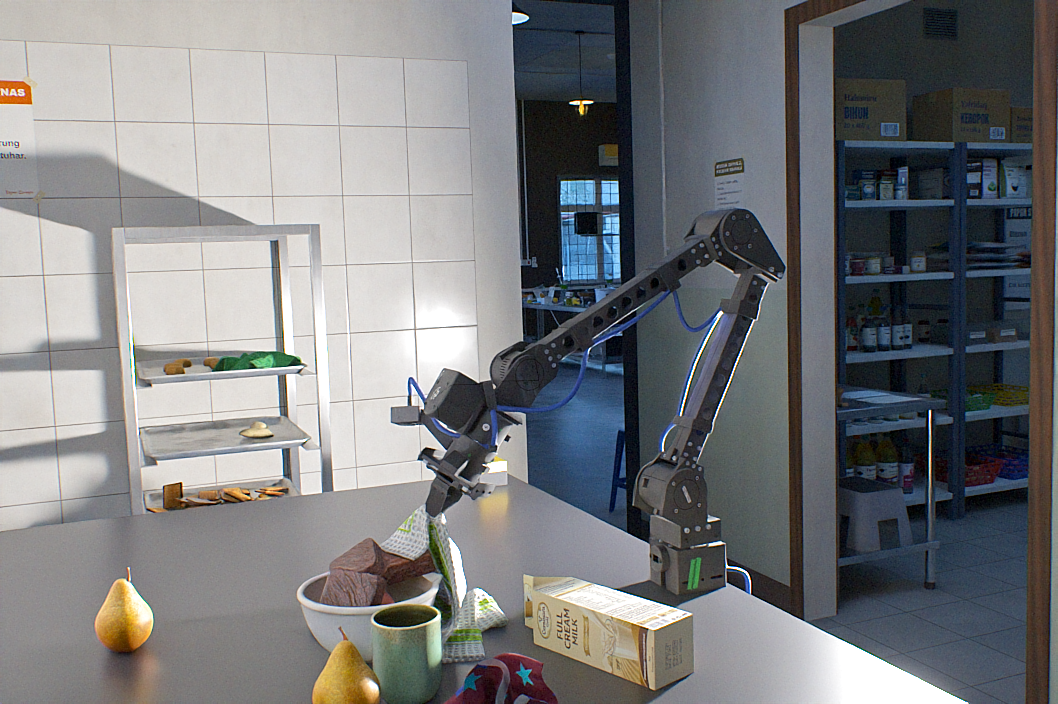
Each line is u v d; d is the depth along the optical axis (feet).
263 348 9.386
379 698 3.579
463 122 9.975
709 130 13.673
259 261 9.316
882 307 16.299
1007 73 18.523
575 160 50.280
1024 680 10.577
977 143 16.430
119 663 4.251
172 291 9.043
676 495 4.797
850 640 11.813
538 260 49.898
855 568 14.455
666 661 3.846
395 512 6.663
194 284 9.111
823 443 12.382
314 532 6.233
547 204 49.868
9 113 8.443
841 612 12.730
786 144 12.106
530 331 50.006
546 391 34.745
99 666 4.226
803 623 4.440
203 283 9.140
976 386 18.372
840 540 13.598
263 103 9.229
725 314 5.068
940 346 16.907
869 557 12.982
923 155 17.380
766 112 12.488
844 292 15.597
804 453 12.281
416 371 9.973
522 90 46.294
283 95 9.292
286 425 9.025
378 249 9.738
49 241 8.632
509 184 10.209
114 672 4.157
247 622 4.690
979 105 16.752
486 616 4.572
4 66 8.407
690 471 4.822
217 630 4.600
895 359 17.809
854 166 17.337
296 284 9.461
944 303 18.337
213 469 9.291
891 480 16.529
